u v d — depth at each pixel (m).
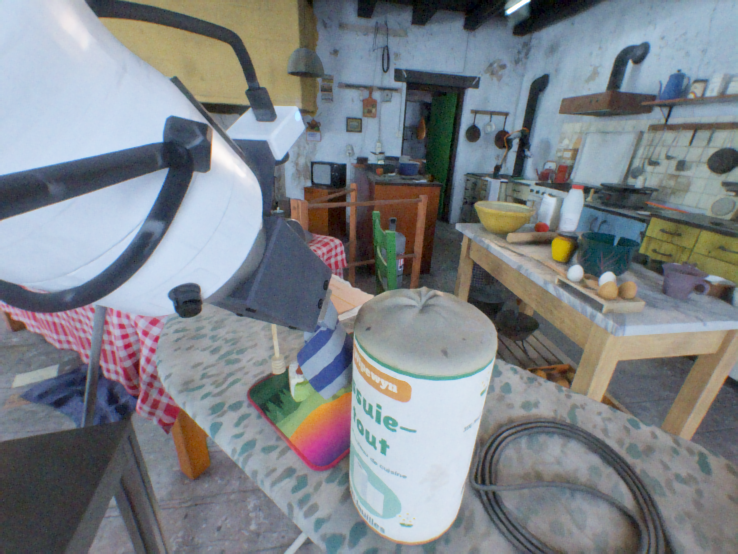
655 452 0.421
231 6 3.296
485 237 1.498
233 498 1.144
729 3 2.235
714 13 2.320
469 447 0.286
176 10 3.235
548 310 1.120
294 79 3.631
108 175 0.065
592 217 2.716
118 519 1.063
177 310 0.120
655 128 2.717
